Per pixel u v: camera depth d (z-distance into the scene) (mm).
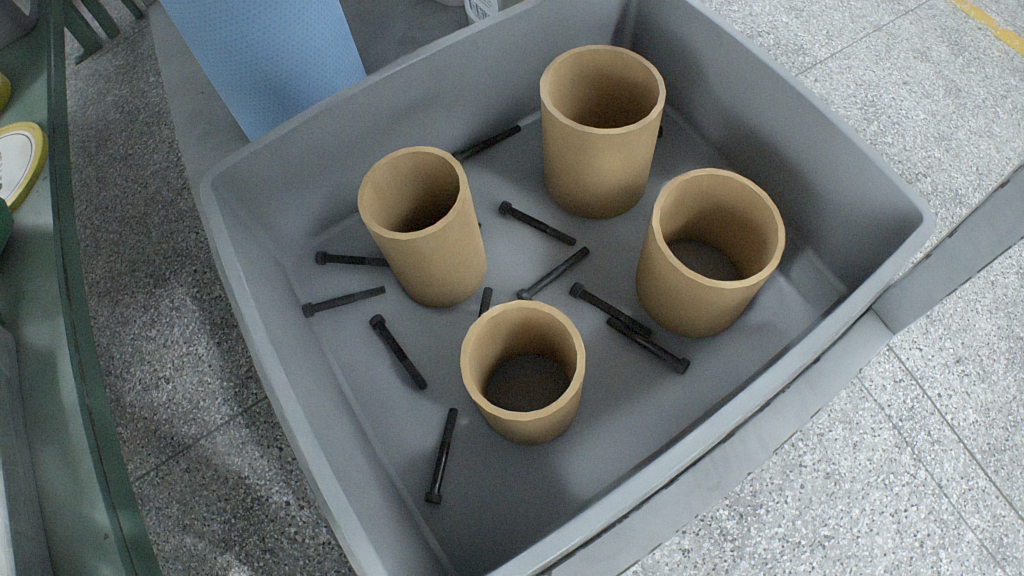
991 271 660
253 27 420
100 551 381
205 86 650
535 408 436
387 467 419
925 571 501
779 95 412
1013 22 912
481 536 395
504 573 261
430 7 679
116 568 375
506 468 417
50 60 723
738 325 456
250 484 599
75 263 560
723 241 473
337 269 501
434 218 487
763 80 419
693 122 541
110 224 786
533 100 548
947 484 541
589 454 418
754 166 493
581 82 474
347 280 496
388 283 492
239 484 599
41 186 577
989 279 654
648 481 277
